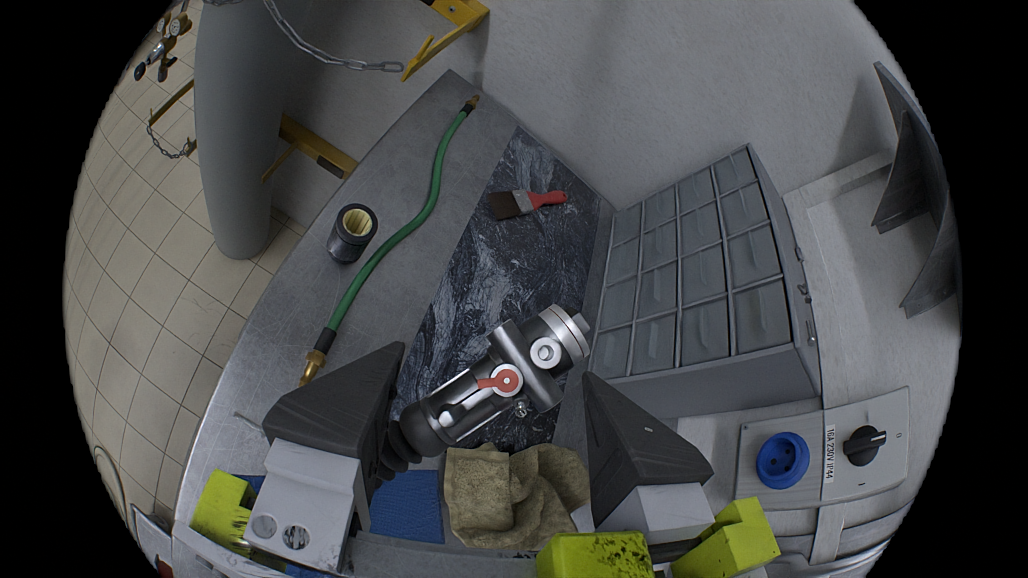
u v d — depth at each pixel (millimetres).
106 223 622
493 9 446
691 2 350
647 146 588
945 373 167
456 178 465
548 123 610
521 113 606
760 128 472
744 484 344
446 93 502
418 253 400
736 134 501
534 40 479
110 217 638
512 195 499
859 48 245
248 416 247
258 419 252
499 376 110
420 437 114
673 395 440
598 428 117
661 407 489
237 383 249
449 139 463
